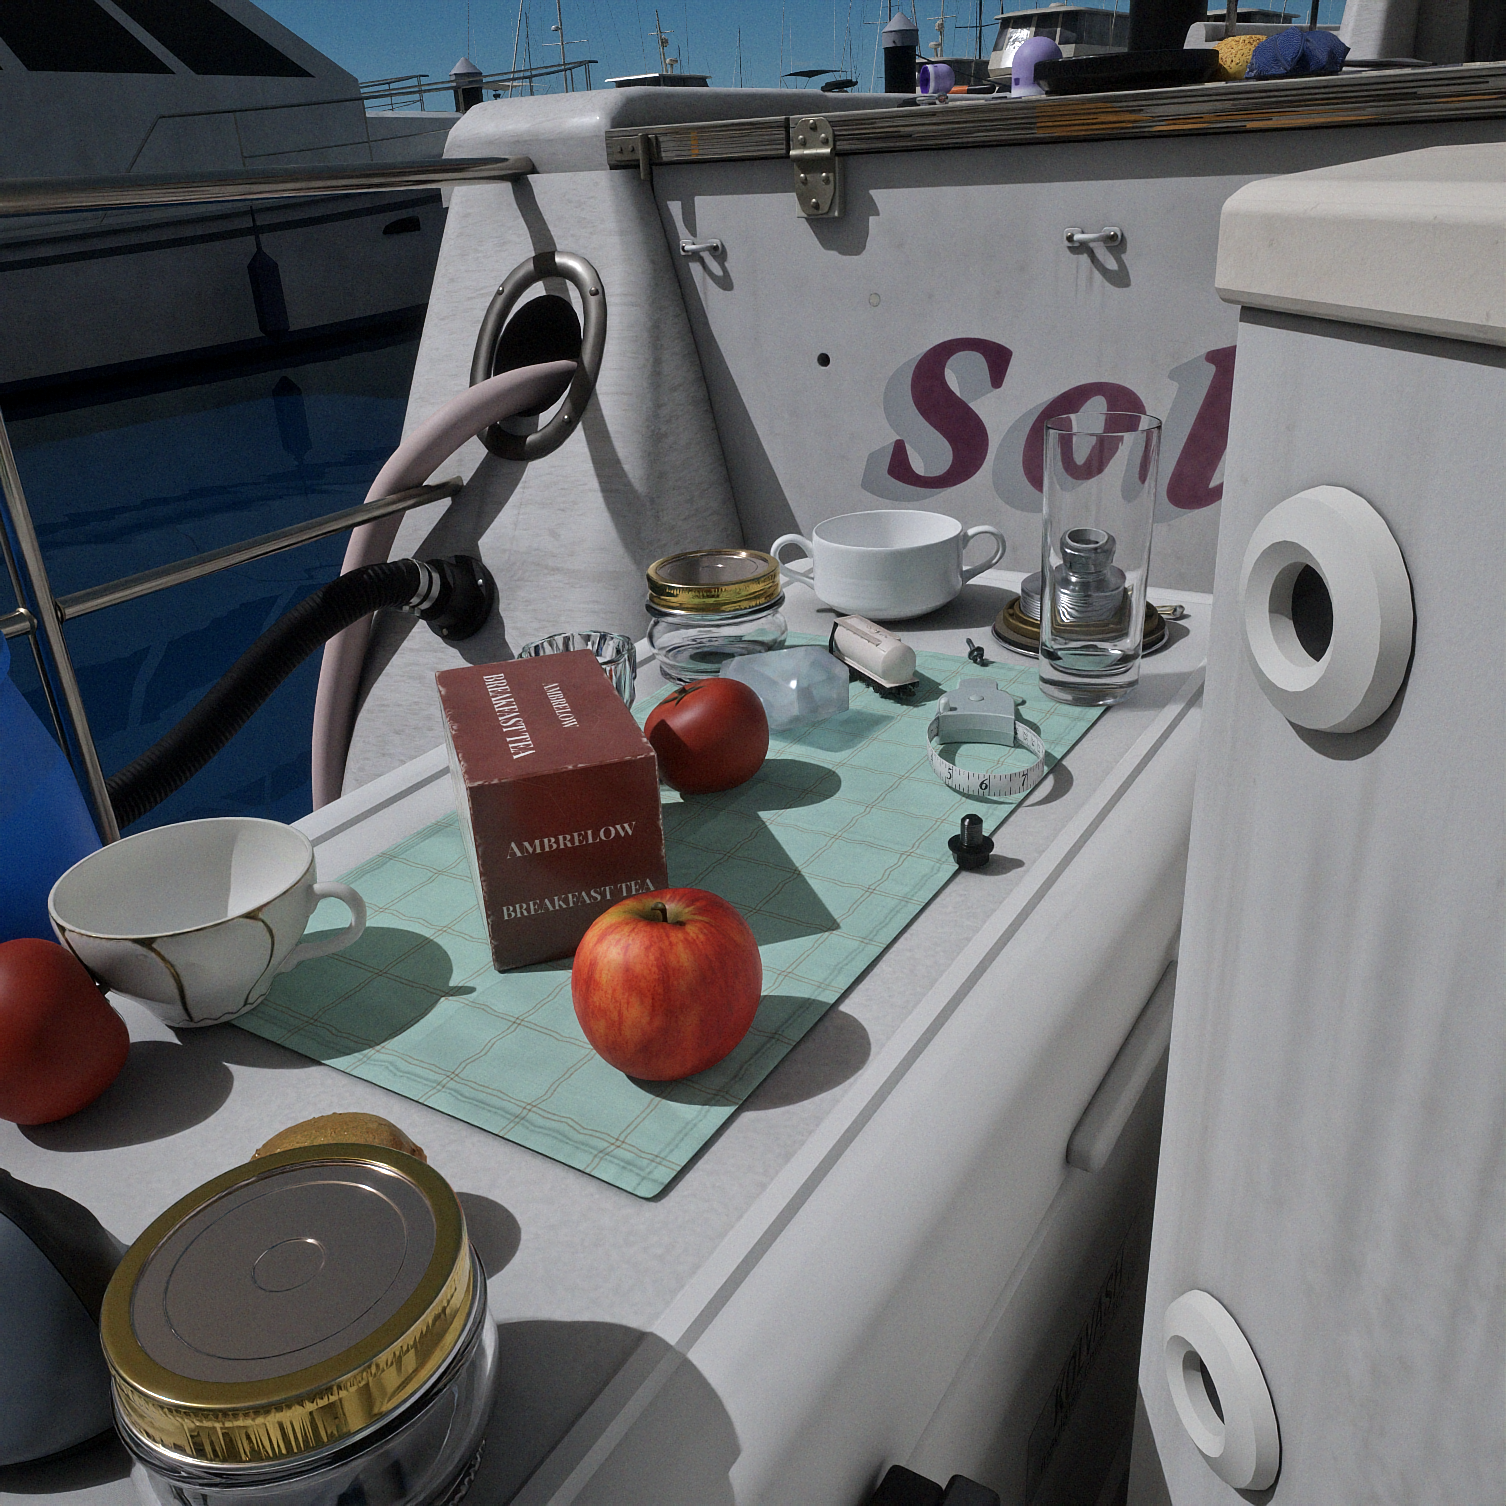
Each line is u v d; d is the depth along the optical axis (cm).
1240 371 32.1
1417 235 24.9
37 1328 32.8
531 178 133.2
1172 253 106.0
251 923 48.6
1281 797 32.9
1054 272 111.4
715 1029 45.3
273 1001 53.2
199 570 110.8
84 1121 47.3
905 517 97.0
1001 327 115.6
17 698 69.1
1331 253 27.4
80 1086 45.9
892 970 53.3
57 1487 34.0
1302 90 95.9
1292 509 29.5
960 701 73.2
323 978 54.6
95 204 97.8
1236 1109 37.2
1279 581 30.7
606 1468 33.7
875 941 55.0
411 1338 29.3
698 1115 45.5
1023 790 65.8
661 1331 37.1
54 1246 33.4
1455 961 27.6
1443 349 25.5
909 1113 45.6
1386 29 304.9
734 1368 36.5
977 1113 46.2
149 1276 31.2
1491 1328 28.1
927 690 79.8
